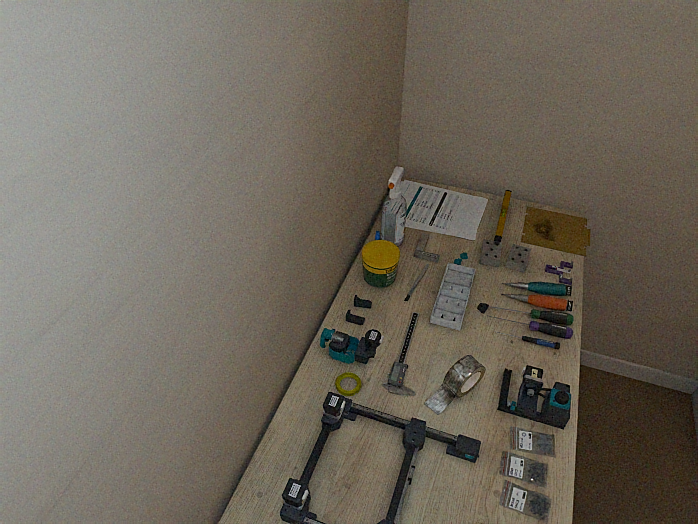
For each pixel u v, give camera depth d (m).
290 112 0.801
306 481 0.908
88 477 0.535
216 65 0.581
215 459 0.844
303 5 0.753
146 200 0.522
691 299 1.617
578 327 1.190
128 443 0.592
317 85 0.878
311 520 0.854
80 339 0.477
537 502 0.882
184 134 0.556
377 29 1.126
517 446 0.976
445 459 0.959
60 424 0.477
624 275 1.651
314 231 1.049
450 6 1.298
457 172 1.622
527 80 1.352
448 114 1.500
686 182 1.376
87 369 0.496
